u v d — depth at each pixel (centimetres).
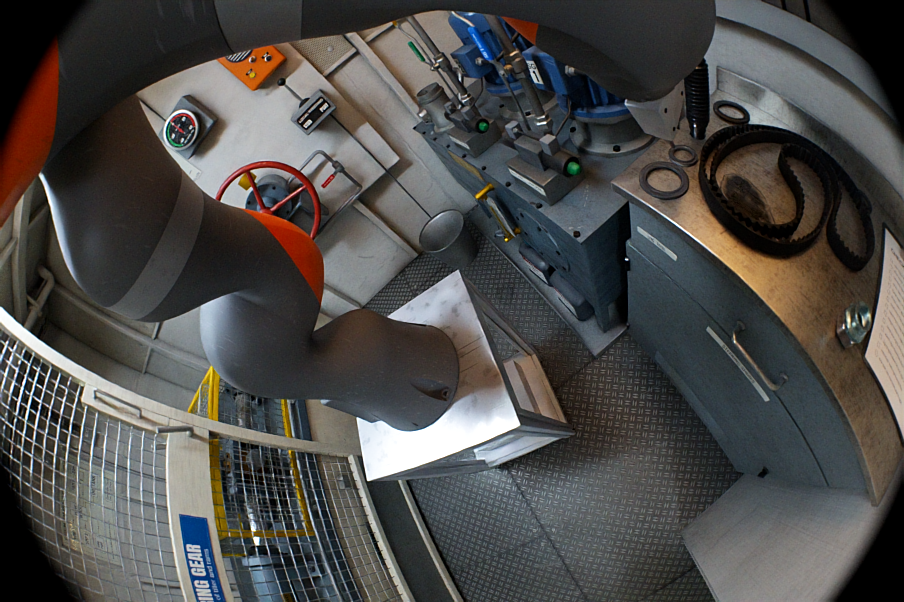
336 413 131.4
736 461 54.6
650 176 38.9
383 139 133.6
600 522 81.4
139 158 9.9
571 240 63.5
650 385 94.4
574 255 69.8
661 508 71.9
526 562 86.5
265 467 96.8
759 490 40.9
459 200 179.6
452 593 86.2
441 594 83.3
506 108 88.2
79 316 80.0
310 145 112.9
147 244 12.0
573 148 67.5
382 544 86.8
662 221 36.8
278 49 75.6
